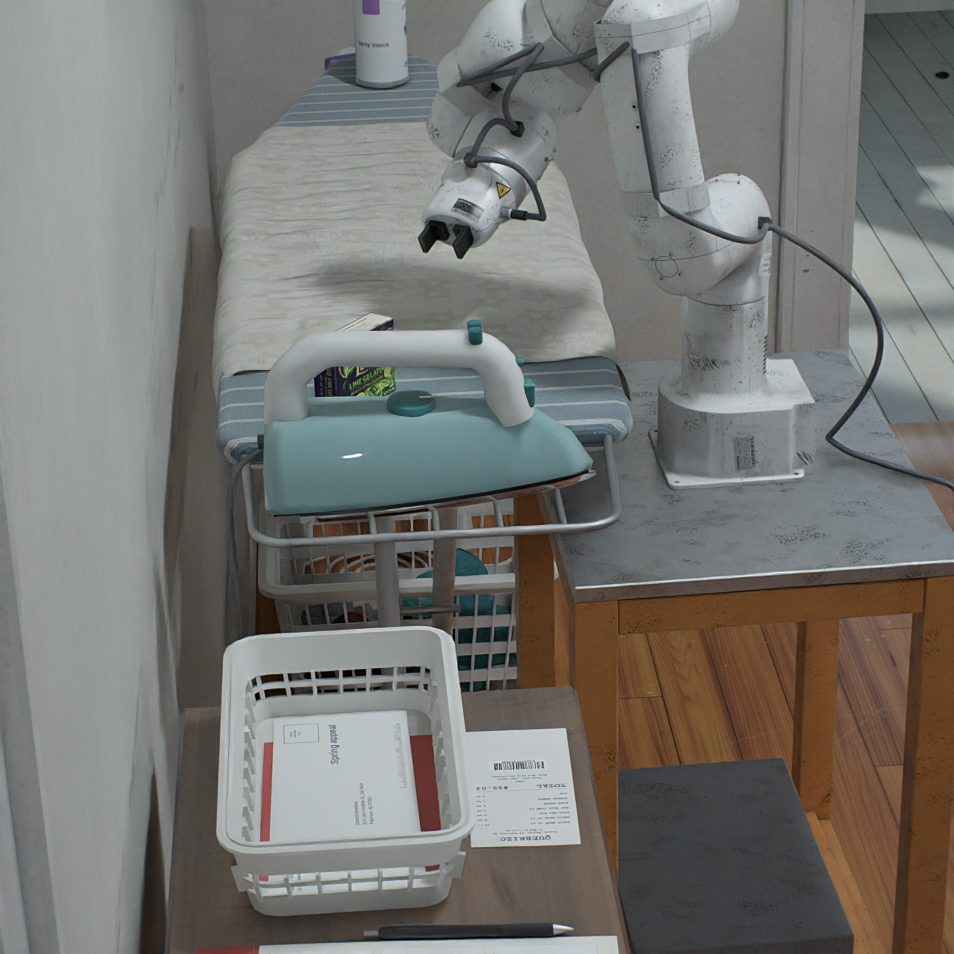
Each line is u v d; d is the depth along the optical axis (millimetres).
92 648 1587
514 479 2082
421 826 1831
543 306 2422
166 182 2554
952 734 2278
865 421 2458
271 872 1719
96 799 1563
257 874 1721
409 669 3436
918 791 2302
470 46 2293
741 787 2700
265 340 2361
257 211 2674
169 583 2292
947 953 2949
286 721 1962
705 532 2255
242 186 2751
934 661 2241
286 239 2604
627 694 3490
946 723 2272
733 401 2322
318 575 3537
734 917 2491
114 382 1842
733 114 3746
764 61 3712
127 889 1735
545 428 2085
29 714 1042
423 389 2260
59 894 1350
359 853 1714
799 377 2374
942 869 2345
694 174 2144
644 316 3882
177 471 2483
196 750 1941
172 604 2316
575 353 2314
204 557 2868
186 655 2471
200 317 3055
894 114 5764
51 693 1361
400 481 2054
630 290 3861
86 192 1708
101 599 1660
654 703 3467
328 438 2040
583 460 2105
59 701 1396
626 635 3638
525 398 2069
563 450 2094
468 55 2295
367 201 2702
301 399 2053
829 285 3862
